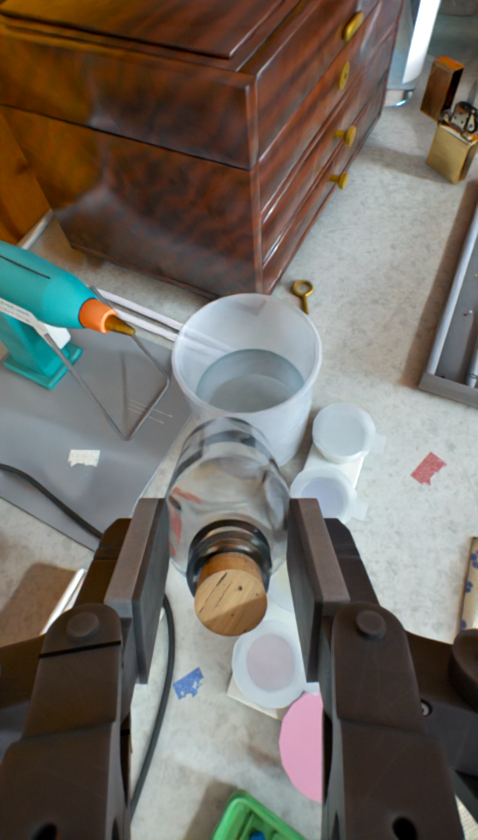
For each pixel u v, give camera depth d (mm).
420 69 412
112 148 249
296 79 225
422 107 367
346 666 68
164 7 217
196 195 248
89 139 252
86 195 295
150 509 107
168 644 232
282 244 304
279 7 215
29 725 59
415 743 53
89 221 317
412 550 246
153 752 210
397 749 53
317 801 200
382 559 245
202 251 286
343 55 270
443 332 296
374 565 243
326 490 248
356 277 338
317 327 319
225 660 227
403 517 254
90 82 220
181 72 194
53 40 215
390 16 323
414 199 373
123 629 80
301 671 221
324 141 299
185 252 295
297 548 103
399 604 234
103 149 253
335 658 69
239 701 219
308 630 88
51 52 216
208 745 212
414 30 375
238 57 197
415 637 79
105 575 92
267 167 234
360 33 281
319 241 358
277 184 255
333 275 340
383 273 338
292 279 341
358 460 268
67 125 251
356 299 328
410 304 323
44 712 61
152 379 306
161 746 213
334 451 254
